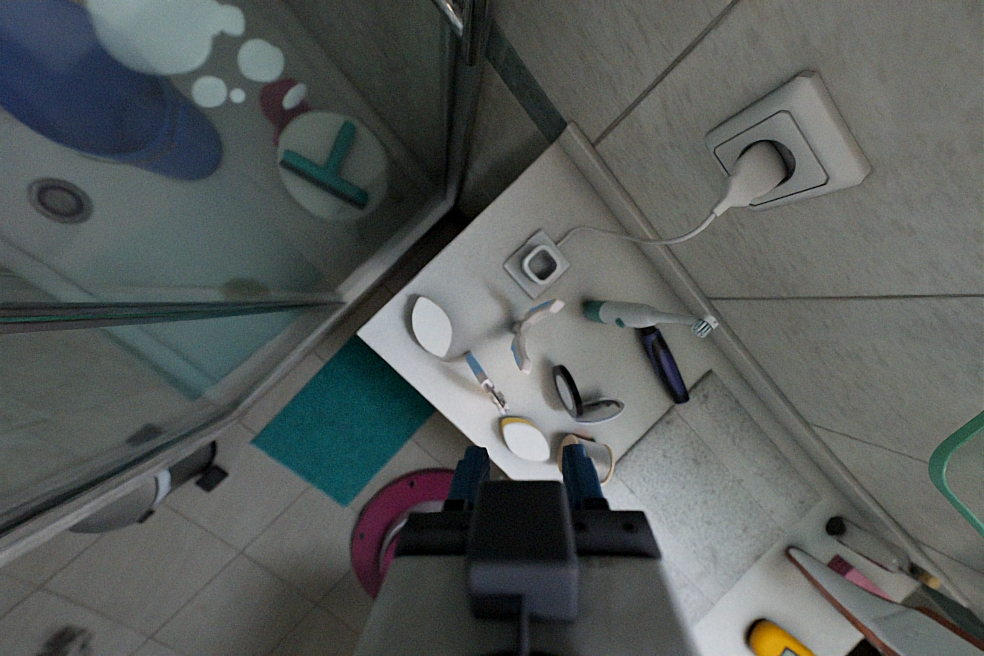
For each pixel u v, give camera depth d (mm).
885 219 270
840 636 664
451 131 708
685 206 398
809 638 655
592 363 522
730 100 284
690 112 314
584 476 170
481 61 482
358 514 1362
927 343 322
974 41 197
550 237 487
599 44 335
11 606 1224
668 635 103
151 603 1285
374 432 1323
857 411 450
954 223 249
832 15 219
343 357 1268
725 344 528
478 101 582
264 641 1367
